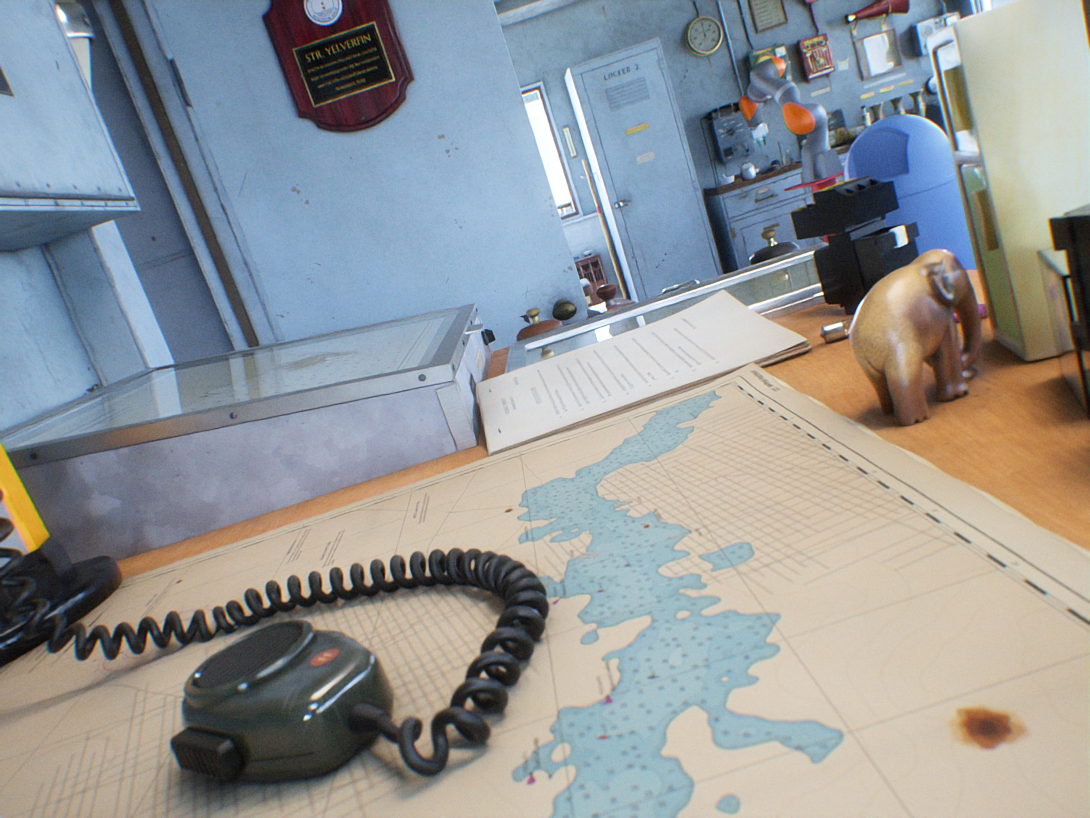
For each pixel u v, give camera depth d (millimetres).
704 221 5989
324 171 2192
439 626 453
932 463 466
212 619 572
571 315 2227
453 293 2266
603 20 6168
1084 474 403
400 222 2225
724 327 869
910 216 3916
